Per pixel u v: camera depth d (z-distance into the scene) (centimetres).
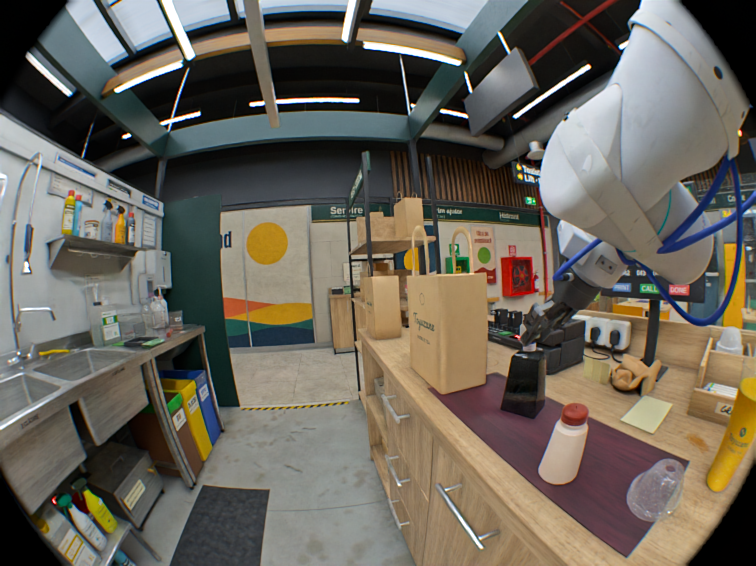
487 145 407.3
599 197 12.5
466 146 479.4
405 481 64.9
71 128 160.7
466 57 120.9
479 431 39.4
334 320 389.8
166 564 35.7
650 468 14.4
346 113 222.1
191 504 83.2
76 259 82.3
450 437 39.5
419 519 56.4
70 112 117.4
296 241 415.5
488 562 22.8
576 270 29.4
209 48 87.4
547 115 290.8
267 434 172.3
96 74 52.3
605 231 14.7
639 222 11.8
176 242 197.4
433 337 60.5
